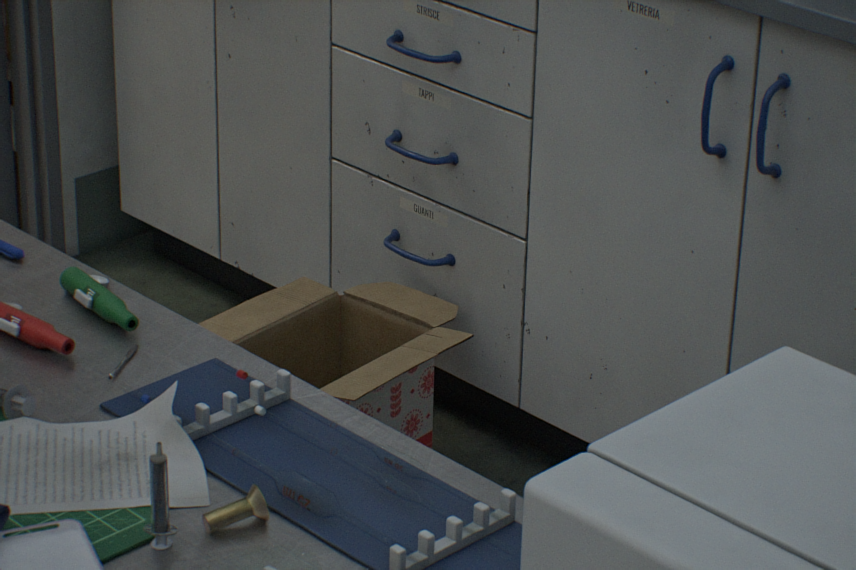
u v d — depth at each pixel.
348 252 3.588
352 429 1.813
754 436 1.211
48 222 4.050
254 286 3.932
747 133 2.882
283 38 3.546
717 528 1.121
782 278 2.912
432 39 3.282
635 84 3.003
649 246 3.076
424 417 3.356
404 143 3.402
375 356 3.417
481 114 3.252
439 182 3.368
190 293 3.979
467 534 1.642
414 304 3.388
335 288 3.643
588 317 3.212
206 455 1.761
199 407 1.782
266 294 3.405
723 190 2.943
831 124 2.774
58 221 4.058
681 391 3.115
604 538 1.127
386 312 3.370
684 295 3.055
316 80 3.516
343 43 3.438
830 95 2.762
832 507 1.143
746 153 2.894
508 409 3.513
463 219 3.352
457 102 3.283
